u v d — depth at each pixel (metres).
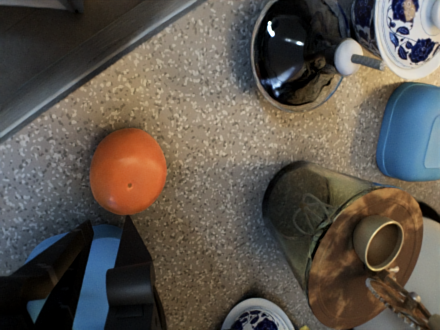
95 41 0.677
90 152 0.289
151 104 0.294
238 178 0.343
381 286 0.253
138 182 0.255
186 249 0.347
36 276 0.160
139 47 0.278
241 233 0.363
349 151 0.379
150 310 0.144
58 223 0.298
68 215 0.298
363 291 0.282
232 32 0.299
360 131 0.376
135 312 0.143
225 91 0.312
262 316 0.357
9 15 0.987
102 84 0.277
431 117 0.346
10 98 0.761
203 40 0.293
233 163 0.336
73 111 0.275
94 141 0.288
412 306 0.231
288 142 0.349
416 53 0.279
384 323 0.355
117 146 0.249
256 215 0.363
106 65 0.286
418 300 0.230
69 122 0.277
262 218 0.366
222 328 0.389
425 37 0.271
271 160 0.349
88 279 0.316
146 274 0.149
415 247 0.287
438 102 0.347
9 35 1.003
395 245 0.250
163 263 0.343
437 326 0.201
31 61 1.044
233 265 0.372
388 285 0.291
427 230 0.375
